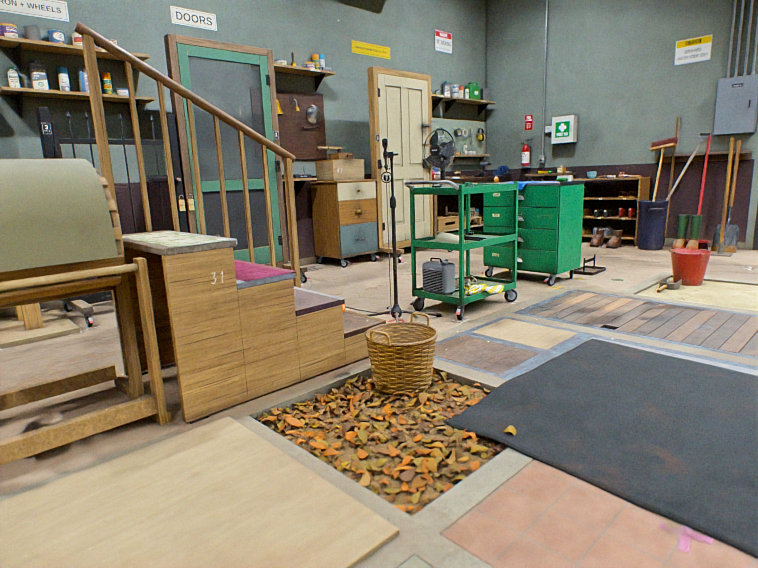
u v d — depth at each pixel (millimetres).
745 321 3045
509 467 1641
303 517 1410
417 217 6111
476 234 3842
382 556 1278
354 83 5812
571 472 1589
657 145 5903
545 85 6868
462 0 6931
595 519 1381
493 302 3721
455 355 2670
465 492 1522
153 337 1952
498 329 3081
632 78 6069
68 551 1311
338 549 1283
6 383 2521
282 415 2121
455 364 2545
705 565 1206
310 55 5355
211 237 2158
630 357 2527
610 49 6192
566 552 1266
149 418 2084
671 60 5741
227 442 1833
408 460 1748
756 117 5253
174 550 1301
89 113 4003
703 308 3353
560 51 6641
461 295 3238
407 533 1357
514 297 3697
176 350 1943
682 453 1667
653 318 3178
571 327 3063
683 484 1501
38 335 3211
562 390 2179
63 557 1290
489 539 1322
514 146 7364
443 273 3374
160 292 2595
